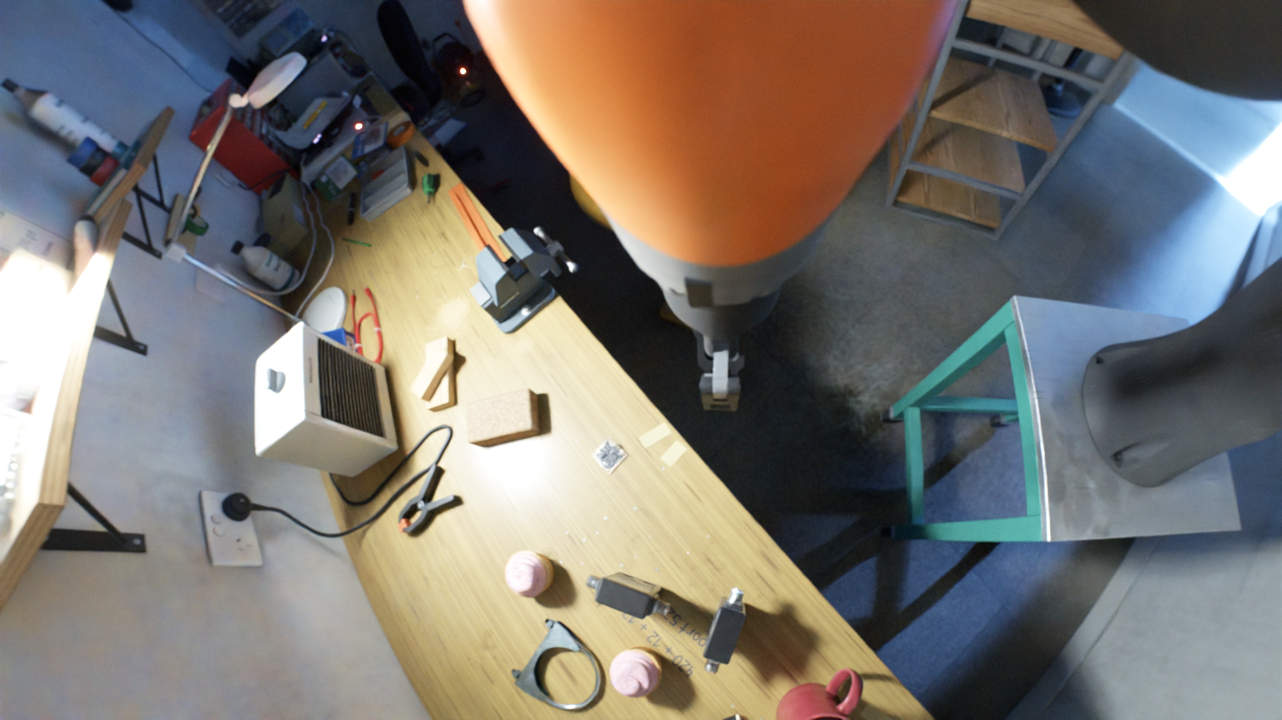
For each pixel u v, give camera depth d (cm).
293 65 41.2
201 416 43.8
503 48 6.2
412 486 58.8
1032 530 46.7
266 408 44.6
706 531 50.2
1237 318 25.1
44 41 35.4
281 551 44.8
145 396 35.7
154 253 46.9
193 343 48.7
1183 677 50.4
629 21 5.3
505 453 57.9
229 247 71.1
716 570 48.5
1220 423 27.9
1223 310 27.2
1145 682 57.5
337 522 59.1
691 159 8.5
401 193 81.6
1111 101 147.0
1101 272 121.9
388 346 68.7
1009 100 99.6
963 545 105.4
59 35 39.1
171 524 31.2
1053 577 95.4
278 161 95.1
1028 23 65.2
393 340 68.9
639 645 46.8
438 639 50.4
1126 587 82.1
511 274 56.4
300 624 39.9
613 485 54.0
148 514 29.1
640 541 51.1
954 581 102.6
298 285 80.6
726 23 5.2
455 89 226.7
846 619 105.6
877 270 138.5
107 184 33.3
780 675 43.0
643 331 145.4
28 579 16.1
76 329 20.1
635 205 11.3
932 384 87.0
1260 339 23.1
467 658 49.0
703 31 5.4
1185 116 138.7
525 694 46.5
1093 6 7.2
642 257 16.7
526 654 48.3
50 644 15.4
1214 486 37.9
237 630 31.5
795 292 140.8
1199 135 133.1
